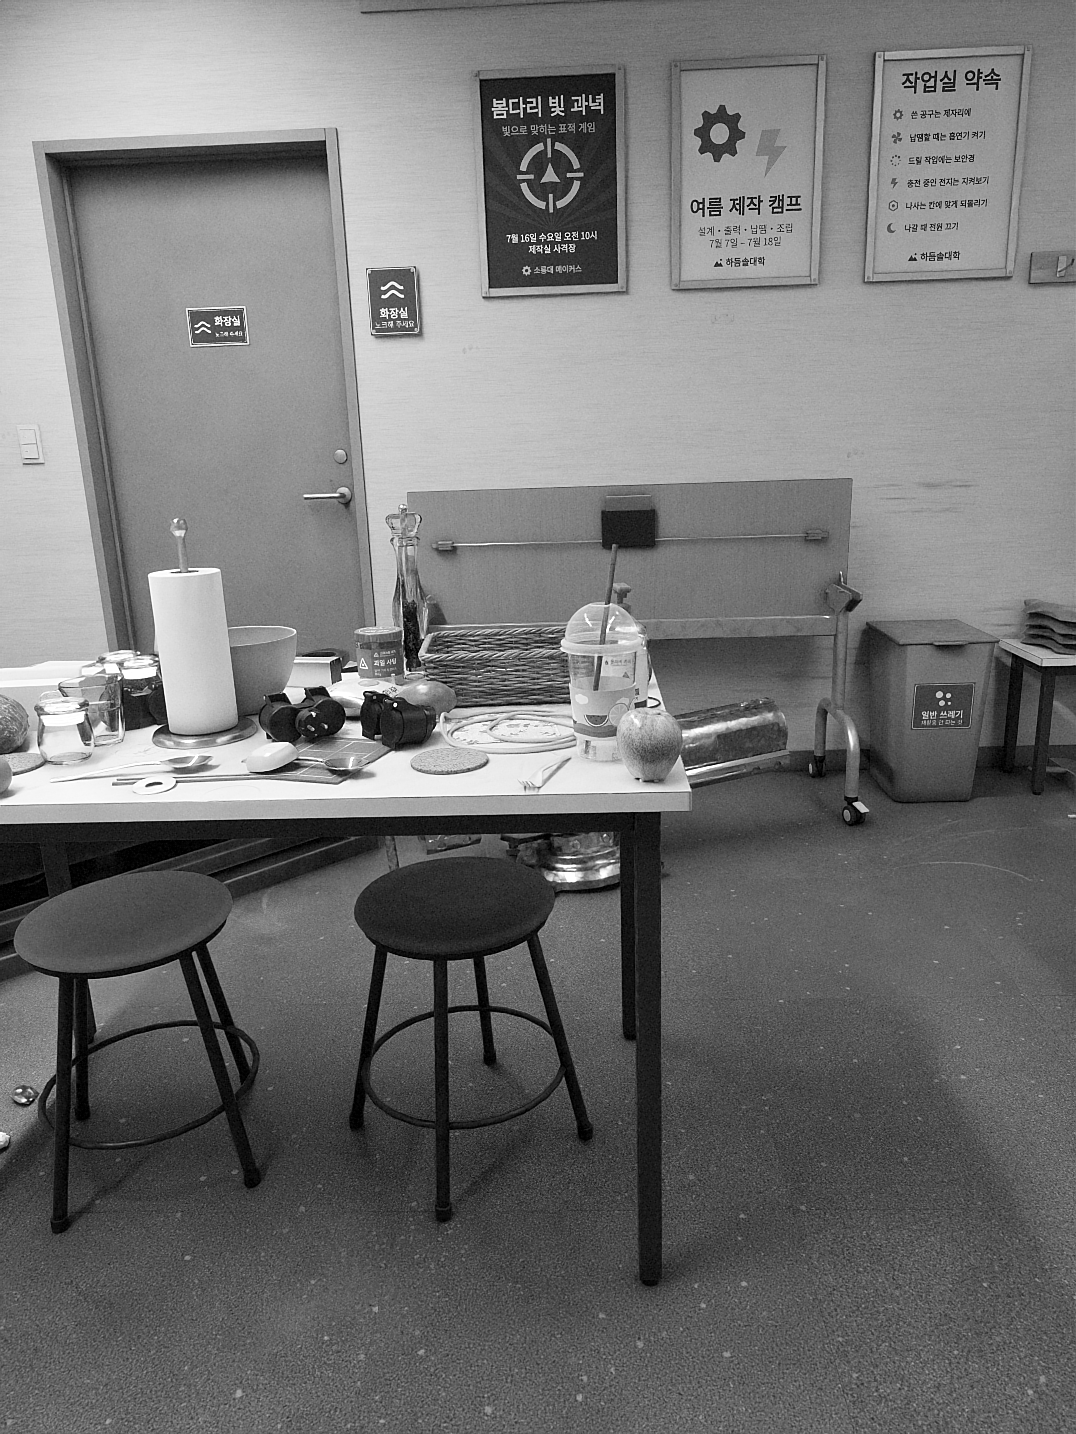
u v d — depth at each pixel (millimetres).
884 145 3002
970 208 3040
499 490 3138
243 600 3553
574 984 2169
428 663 1590
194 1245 1481
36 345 3237
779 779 3449
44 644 3501
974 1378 1231
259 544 3499
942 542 3315
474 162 3056
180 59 3006
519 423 3255
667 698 3484
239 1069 1843
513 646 1727
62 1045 1489
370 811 1169
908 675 3056
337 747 1358
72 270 3233
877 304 3128
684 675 3460
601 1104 1769
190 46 2996
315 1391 1243
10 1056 1972
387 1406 1220
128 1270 1439
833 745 3511
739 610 3229
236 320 3302
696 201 3058
